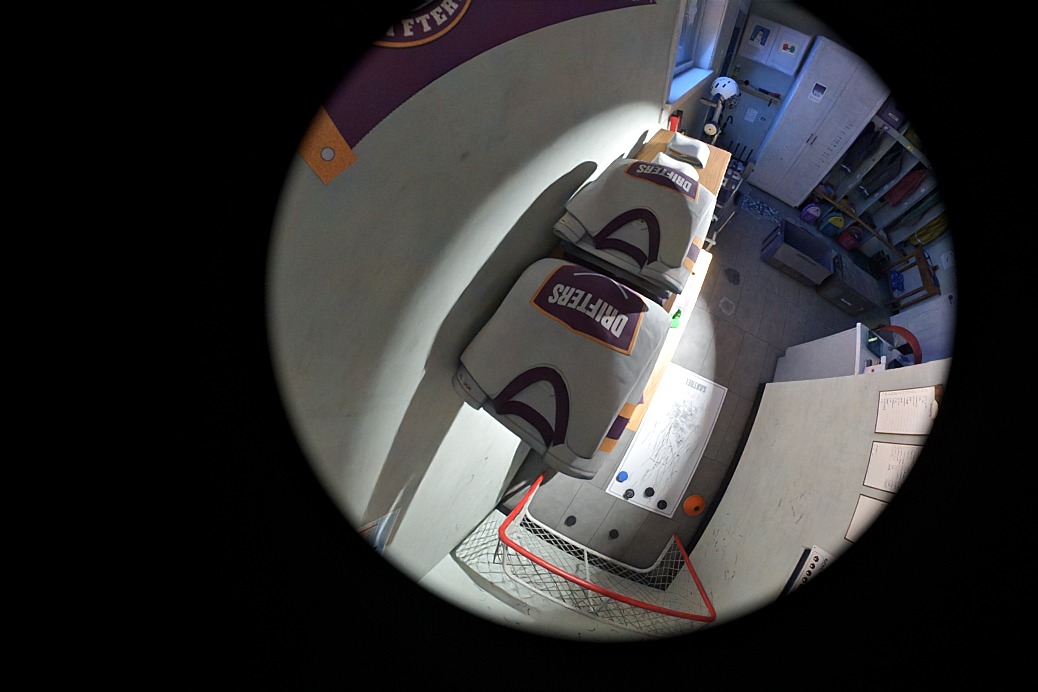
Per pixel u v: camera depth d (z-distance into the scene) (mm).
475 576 576
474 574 584
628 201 417
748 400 1639
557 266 389
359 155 106
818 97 1338
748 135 2506
